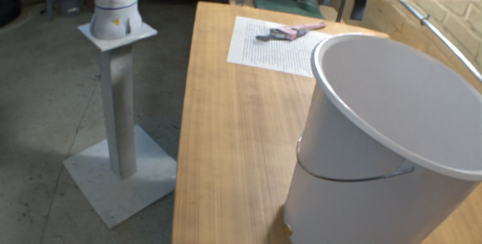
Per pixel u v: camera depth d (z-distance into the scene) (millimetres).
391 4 1259
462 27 849
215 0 3597
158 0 3420
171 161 1759
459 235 560
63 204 1425
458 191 308
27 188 1422
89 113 1925
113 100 1294
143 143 1813
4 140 1596
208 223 499
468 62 809
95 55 2413
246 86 790
